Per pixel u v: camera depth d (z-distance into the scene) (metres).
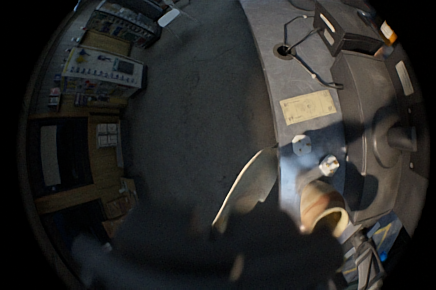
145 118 2.049
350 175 0.226
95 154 1.832
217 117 1.493
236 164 1.457
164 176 1.955
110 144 1.973
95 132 1.838
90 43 1.115
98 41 1.308
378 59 0.086
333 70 0.222
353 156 0.211
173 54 1.696
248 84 1.308
